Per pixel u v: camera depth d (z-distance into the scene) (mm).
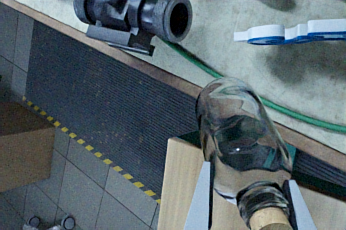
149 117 1501
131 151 1596
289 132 243
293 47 235
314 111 231
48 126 1950
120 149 1641
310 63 229
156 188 1525
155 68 313
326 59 223
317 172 1086
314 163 1088
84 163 1838
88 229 1886
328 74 223
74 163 1895
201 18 277
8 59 2205
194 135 540
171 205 521
